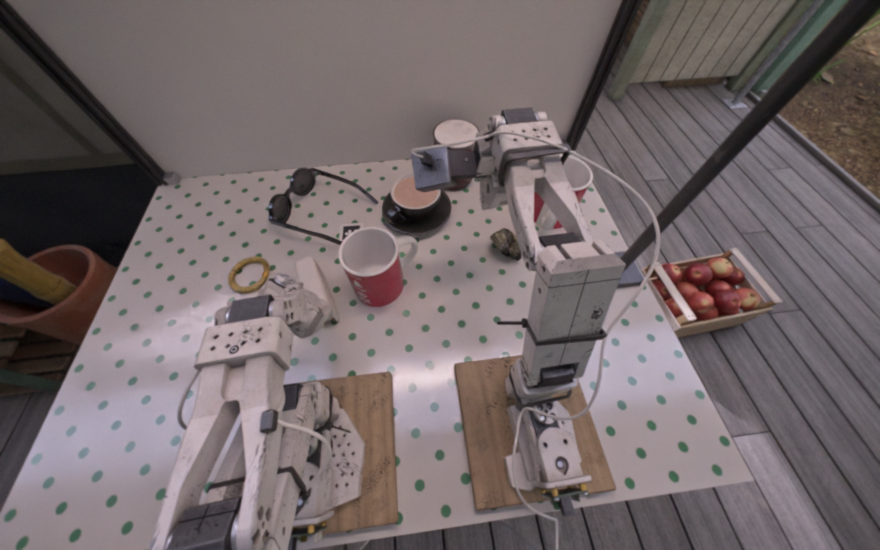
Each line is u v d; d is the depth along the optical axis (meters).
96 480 0.372
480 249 0.546
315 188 0.625
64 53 0.447
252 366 0.216
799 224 1.603
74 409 0.413
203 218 0.585
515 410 0.375
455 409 0.411
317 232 0.526
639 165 1.841
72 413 0.411
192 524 0.166
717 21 1.863
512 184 0.270
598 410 0.410
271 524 0.187
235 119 0.555
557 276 0.214
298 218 0.584
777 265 1.474
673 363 0.441
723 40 1.960
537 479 0.309
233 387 0.213
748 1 1.794
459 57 0.514
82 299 0.890
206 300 0.496
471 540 0.960
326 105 0.554
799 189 1.733
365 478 0.358
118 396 0.422
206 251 0.546
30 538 0.345
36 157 1.026
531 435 0.329
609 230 0.566
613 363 0.442
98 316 0.483
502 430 0.383
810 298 1.384
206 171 0.637
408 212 0.527
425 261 0.533
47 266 0.969
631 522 0.981
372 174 0.646
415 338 0.462
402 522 0.351
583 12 0.481
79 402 0.418
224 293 0.503
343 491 0.339
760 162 1.853
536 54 0.524
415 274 0.520
